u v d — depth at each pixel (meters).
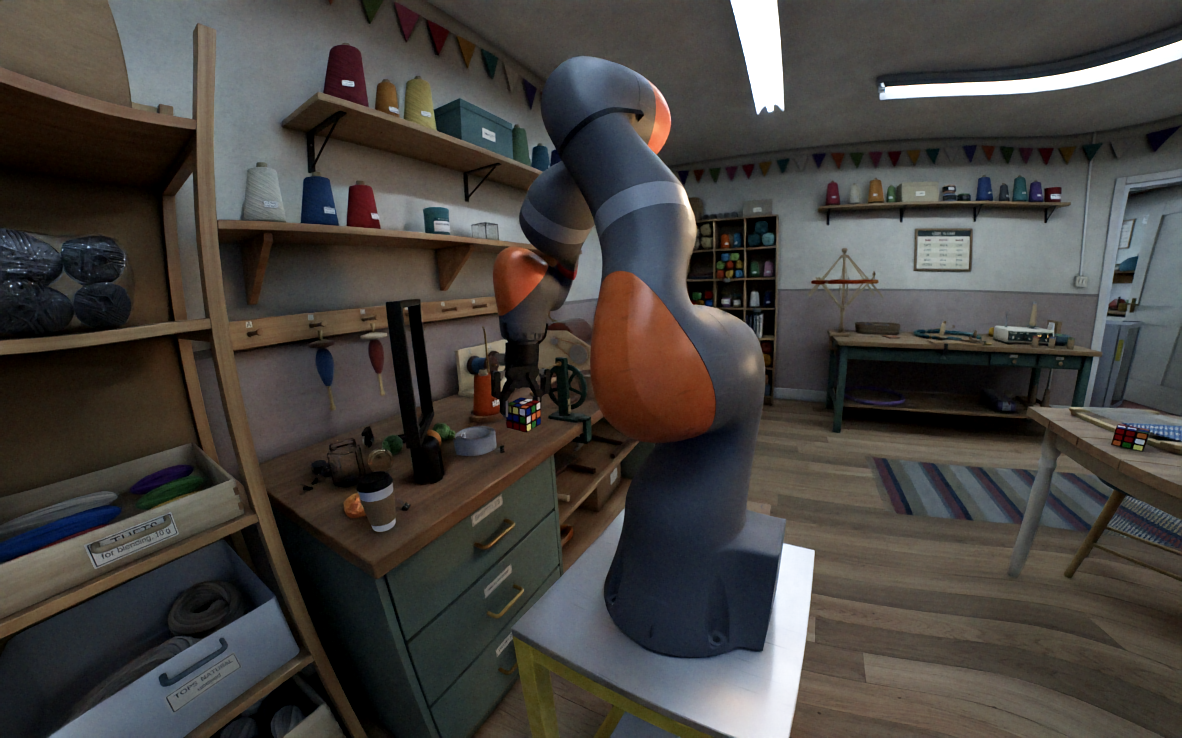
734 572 0.445
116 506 0.523
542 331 0.818
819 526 1.753
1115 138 2.077
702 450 0.480
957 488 1.875
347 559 0.621
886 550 1.512
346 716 0.736
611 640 0.471
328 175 1.091
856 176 3.099
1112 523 1.325
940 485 1.936
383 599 0.640
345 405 1.196
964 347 2.300
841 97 2.223
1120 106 1.805
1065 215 2.318
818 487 2.105
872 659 1.014
